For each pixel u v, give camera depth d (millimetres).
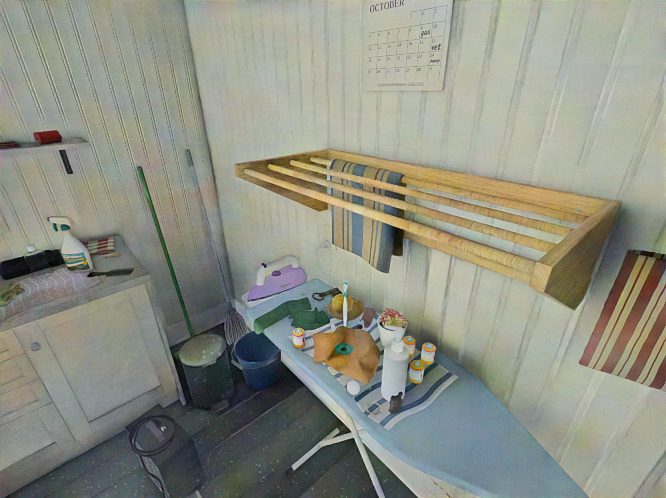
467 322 1027
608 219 616
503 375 987
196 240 2274
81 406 1563
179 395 1931
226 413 1892
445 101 867
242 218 2064
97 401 1605
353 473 1588
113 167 1820
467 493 1267
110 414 1663
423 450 800
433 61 852
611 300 649
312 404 1935
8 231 1620
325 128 1245
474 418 874
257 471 1604
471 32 771
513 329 918
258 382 1997
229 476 1585
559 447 922
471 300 992
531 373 917
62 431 1535
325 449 1695
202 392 1844
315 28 1131
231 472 1601
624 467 808
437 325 1123
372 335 1168
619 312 645
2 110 1475
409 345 1048
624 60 597
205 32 1706
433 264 1058
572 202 706
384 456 1621
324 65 1151
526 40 697
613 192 665
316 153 1220
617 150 641
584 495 707
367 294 1357
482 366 1035
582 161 687
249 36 1430
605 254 706
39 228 1695
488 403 914
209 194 2229
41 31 1475
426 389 957
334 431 1754
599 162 667
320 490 1524
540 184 759
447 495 1357
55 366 1427
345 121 1157
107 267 1586
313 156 1215
